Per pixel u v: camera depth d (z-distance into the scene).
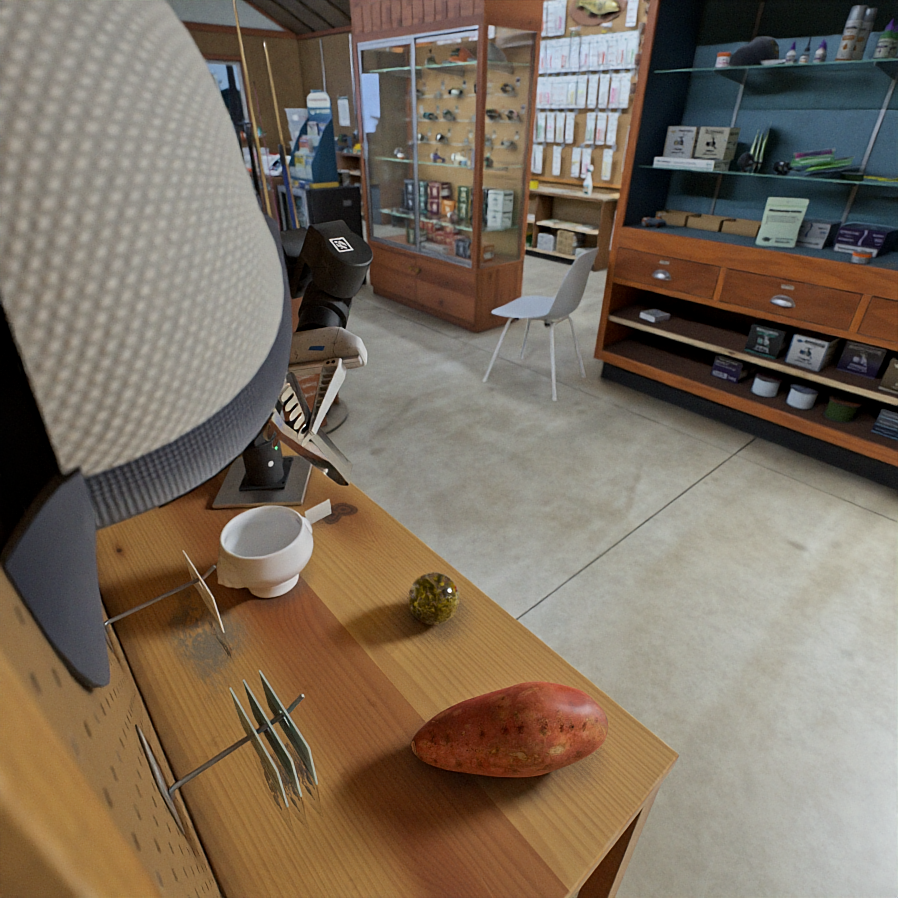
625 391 3.168
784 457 2.565
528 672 0.661
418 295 4.316
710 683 1.539
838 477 2.426
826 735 1.412
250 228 0.167
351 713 0.615
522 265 4.017
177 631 0.710
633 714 1.458
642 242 2.786
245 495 0.949
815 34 2.340
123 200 0.125
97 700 0.217
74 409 0.133
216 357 0.159
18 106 0.110
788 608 1.776
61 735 0.124
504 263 3.886
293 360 0.604
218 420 0.177
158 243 0.133
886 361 2.544
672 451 2.604
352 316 4.305
